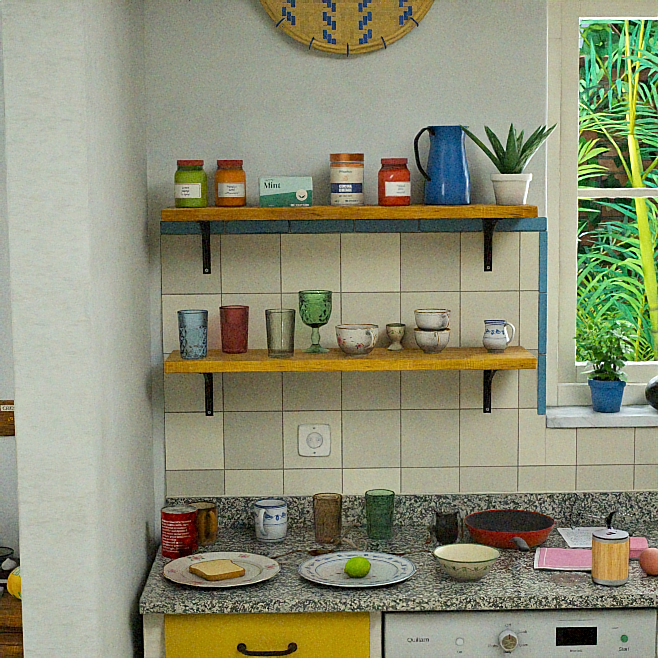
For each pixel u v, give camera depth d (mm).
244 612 2944
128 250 3055
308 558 3246
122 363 2936
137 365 3199
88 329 2521
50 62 2462
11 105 2470
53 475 2551
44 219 2495
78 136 2479
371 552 3228
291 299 3468
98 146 2620
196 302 3464
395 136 3432
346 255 3457
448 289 3472
